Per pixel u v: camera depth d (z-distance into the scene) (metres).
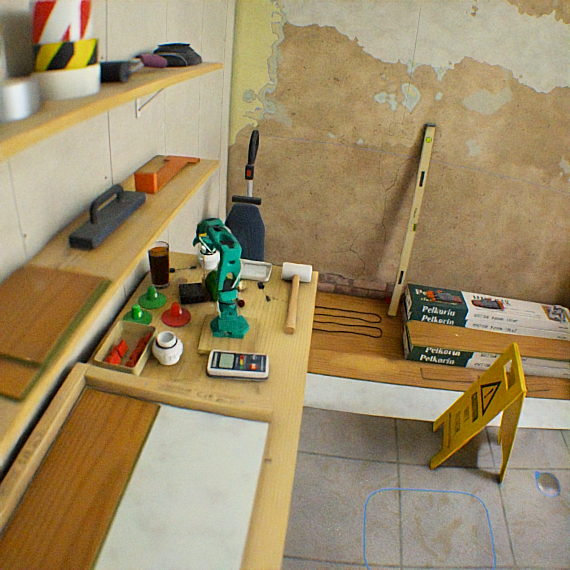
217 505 0.752
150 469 0.801
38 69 0.575
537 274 2.538
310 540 1.440
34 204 0.764
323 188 2.458
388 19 1.885
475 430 1.549
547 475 1.679
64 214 0.885
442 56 1.943
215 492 0.776
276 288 1.424
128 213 0.944
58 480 0.732
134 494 0.747
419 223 2.488
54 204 0.837
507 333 2.370
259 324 1.260
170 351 1.058
